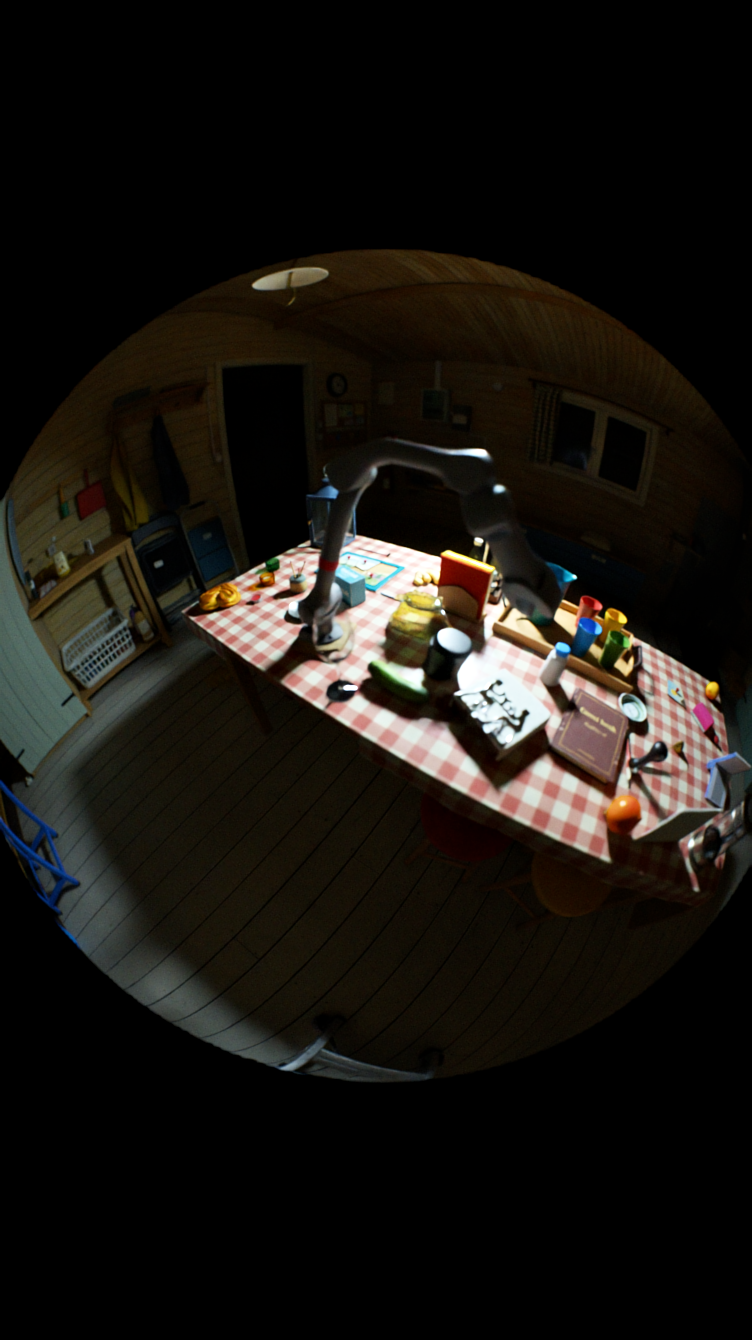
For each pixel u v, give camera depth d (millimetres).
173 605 2281
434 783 589
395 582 1090
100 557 1235
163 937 699
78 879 719
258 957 747
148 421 1287
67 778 1123
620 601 2559
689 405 733
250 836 1121
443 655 693
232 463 4065
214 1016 450
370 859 1087
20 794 871
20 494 581
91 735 1373
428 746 627
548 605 519
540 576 514
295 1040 452
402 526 3558
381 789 1312
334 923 891
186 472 1817
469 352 1868
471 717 629
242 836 1117
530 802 529
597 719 638
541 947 761
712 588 1655
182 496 1702
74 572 1120
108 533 1504
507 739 587
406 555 1256
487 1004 604
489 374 2091
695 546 1756
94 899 684
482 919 891
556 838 471
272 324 1413
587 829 474
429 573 1086
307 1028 520
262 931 834
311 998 642
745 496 876
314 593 729
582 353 1125
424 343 1870
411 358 2282
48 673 1094
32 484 667
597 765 552
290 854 1083
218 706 1611
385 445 429
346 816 1218
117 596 1782
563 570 857
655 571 2327
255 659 803
